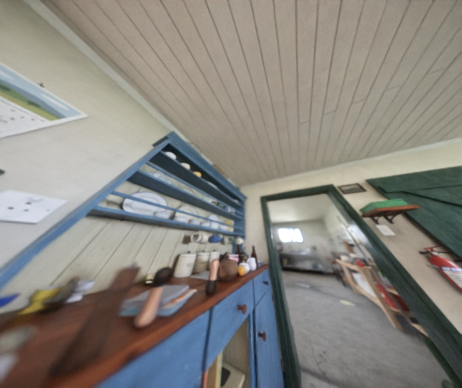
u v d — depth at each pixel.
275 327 0.819
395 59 0.669
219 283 0.554
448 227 0.784
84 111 0.575
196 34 0.600
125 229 0.565
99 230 0.489
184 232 0.859
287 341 0.821
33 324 0.260
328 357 0.914
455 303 0.656
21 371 0.166
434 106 0.888
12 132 0.387
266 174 1.793
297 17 0.551
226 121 1.022
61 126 0.493
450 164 1.068
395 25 0.567
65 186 0.455
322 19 0.555
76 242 0.430
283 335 0.841
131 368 0.206
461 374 0.582
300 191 1.584
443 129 1.060
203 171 1.142
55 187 0.434
